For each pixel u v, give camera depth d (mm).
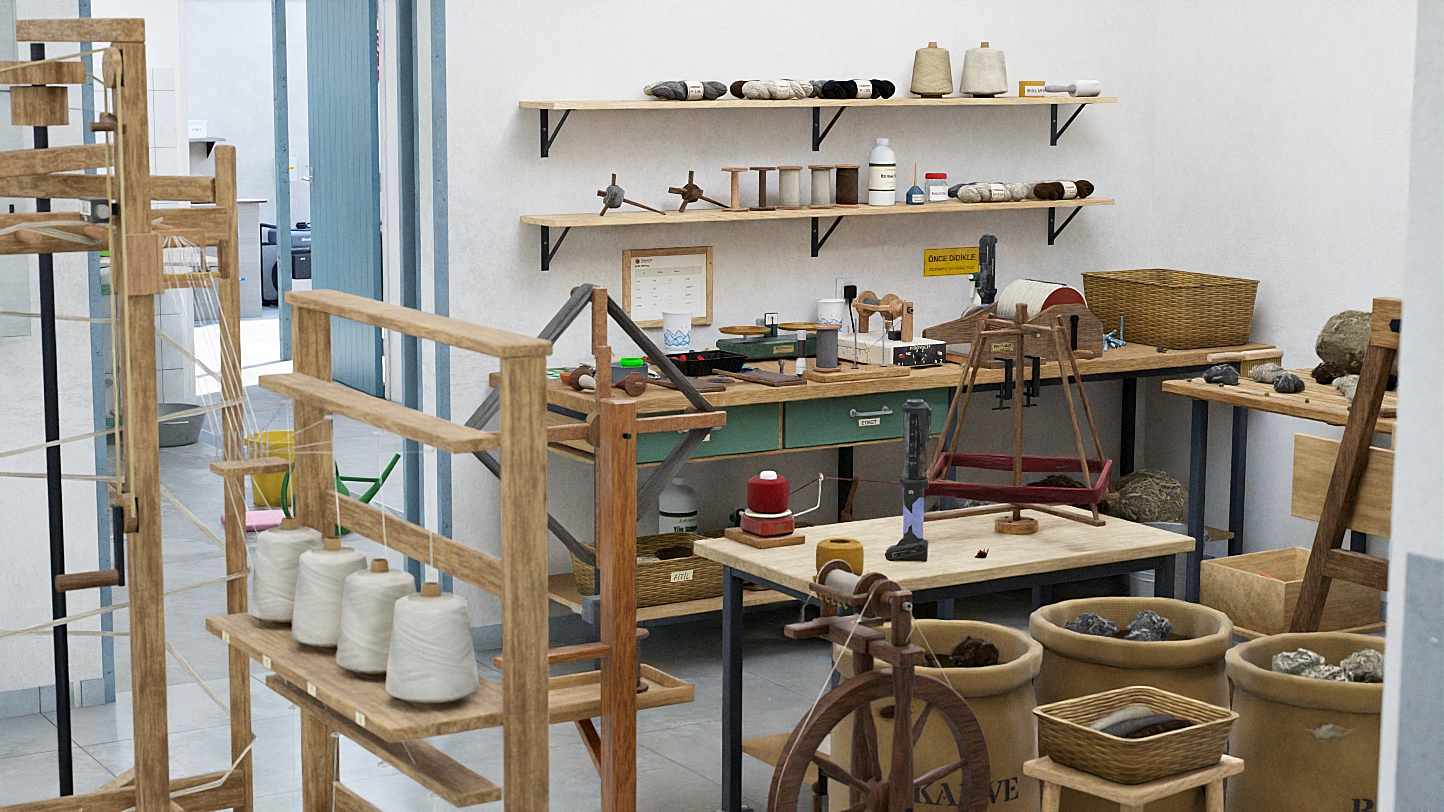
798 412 6600
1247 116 7533
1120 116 7820
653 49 6874
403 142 6709
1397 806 2303
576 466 6925
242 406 4349
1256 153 7512
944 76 7218
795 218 7208
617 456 4750
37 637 6158
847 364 6947
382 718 3296
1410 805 2289
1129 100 7831
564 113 6608
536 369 3256
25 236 4014
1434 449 2245
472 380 6712
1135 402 7948
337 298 3791
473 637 6813
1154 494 7493
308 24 12223
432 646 3318
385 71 11343
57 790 5543
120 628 7070
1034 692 4929
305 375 3855
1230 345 7408
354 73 11601
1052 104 7661
